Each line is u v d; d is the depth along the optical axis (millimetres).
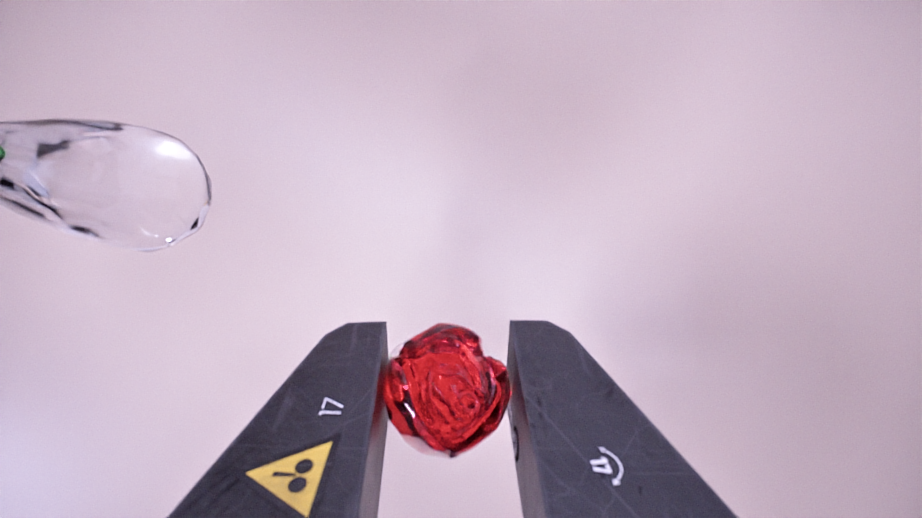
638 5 269
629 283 235
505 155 245
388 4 260
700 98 259
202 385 214
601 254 237
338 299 225
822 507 217
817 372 230
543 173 245
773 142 255
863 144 258
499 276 232
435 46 257
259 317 222
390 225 234
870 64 269
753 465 220
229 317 221
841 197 251
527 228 238
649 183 247
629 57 262
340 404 113
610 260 237
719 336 232
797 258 242
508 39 260
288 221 232
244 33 252
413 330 224
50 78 241
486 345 225
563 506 93
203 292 223
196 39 250
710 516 93
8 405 208
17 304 217
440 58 255
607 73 259
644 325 231
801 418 225
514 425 131
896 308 239
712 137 254
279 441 105
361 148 242
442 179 241
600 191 244
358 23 257
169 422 210
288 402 114
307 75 249
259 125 242
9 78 240
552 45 261
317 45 253
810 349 233
